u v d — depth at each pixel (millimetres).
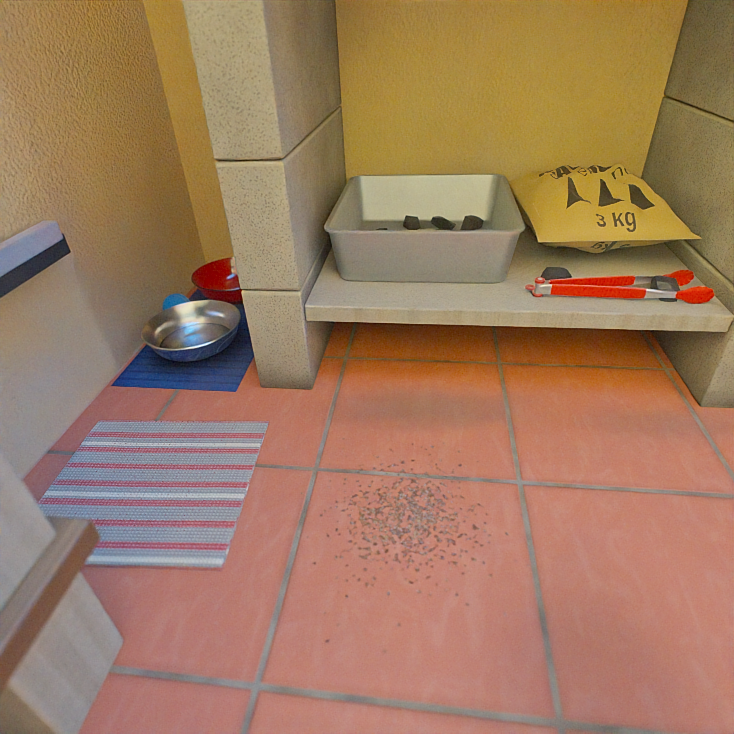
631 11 944
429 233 804
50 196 802
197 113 1145
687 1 926
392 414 850
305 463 765
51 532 437
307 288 847
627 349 980
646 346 986
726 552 613
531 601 573
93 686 502
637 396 862
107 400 916
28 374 771
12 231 732
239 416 863
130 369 988
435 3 974
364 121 1112
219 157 693
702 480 706
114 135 957
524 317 787
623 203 838
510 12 968
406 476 735
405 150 1136
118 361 995
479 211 1103
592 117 1053
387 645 539
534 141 1092
